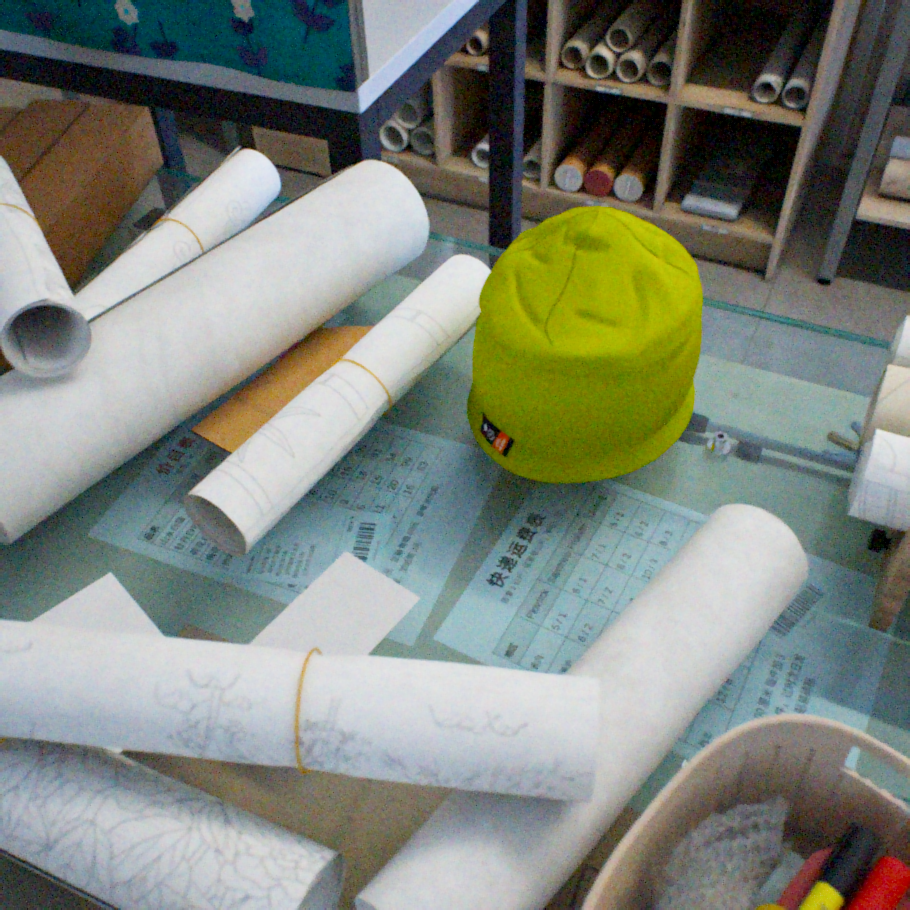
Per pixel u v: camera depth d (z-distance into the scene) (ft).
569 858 1.574
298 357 2.729
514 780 1.462
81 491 2.298
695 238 7.537
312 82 3.506
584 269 2.103
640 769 1.672
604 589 2.376
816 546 2.453
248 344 2.485
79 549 2.521
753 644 1.894
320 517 2.567
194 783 2.035
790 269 7.470
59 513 2.613
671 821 1.552
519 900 1.505
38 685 1.540
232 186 3.071
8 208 2.474
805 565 1.977
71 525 2.581
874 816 1.602
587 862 1.896
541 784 1.458
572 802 1.583
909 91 8.126
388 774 1.499
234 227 3.065
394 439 2.771
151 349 2.311
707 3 6.755
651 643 1.767
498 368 2.220
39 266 2.195
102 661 1.551
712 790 1.617
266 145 8.693
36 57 4.077
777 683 2.179
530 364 2.132
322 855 1.550
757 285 7.338
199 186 3.066
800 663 2.213
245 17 3.445
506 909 1.489
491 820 1.543
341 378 2.379
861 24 7.795
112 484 2.683
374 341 2.477
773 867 1.696
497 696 1.484
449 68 7.585
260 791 1.868
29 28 3.916
